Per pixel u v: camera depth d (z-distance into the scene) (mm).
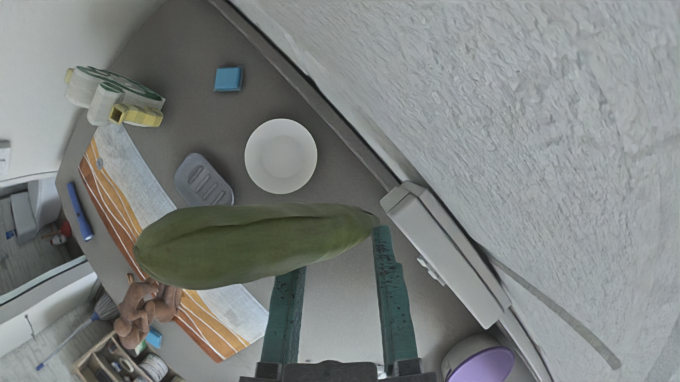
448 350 471
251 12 300
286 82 442
